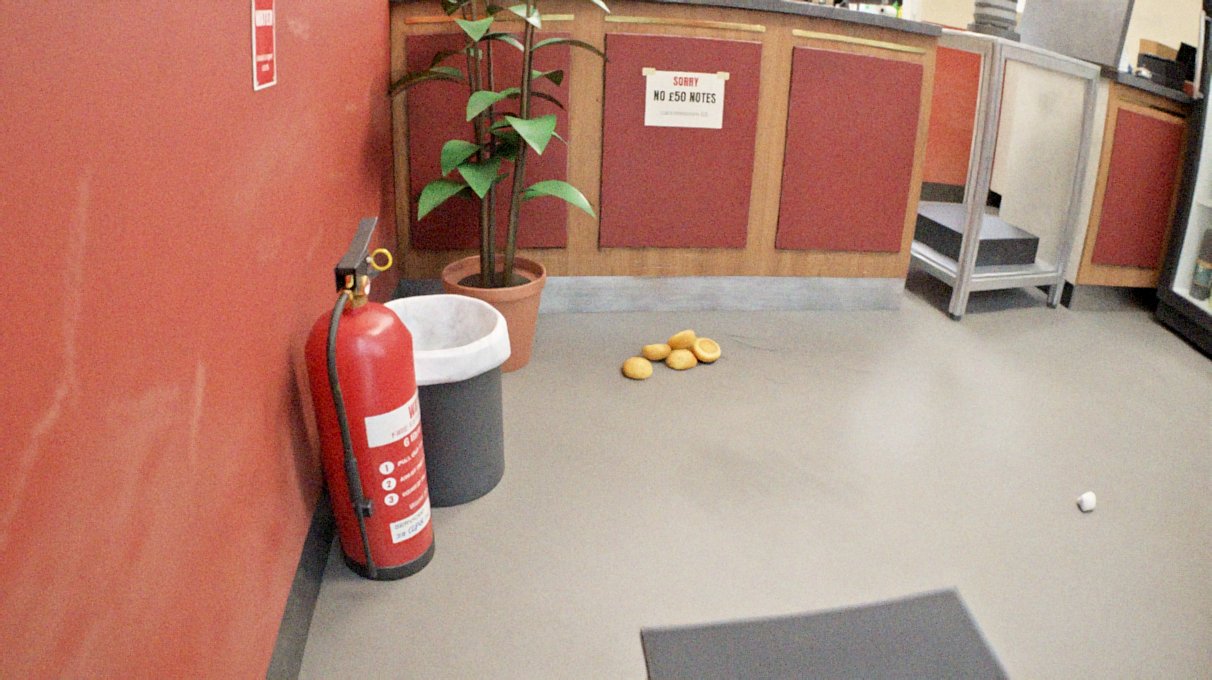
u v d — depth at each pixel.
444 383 1.191
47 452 0.393
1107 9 1.890
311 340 0.969
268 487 0.879
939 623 1.014
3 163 0.335
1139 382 1.799
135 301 0.538
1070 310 2.312
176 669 0.547
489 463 1.319
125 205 0.512
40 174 0.381
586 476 1.402
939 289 2.430
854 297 2.194
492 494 1.339
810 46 1.843
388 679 0.926
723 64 1.840
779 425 1.587
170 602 0.561
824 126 1.937
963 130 3.559
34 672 0.332
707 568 1.170
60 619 0.378
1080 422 1.592
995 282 2.156
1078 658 0.911
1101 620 0.978
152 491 0.555
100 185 0.467
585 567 1.169
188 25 0.595
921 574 1.136
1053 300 2.299
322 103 1.142
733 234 2.054
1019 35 2.014
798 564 1.175
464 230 1.972
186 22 0.589
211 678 0.621
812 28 1.820
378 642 0.989
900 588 1.108
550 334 1.981
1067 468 1.408
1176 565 1.069
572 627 1.045
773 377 1.792
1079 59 2.061
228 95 0.726
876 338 2.025
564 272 2.064
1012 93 3.385
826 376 1.803
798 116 1.919
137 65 0.504
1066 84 2.195
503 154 1.674
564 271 2.062
